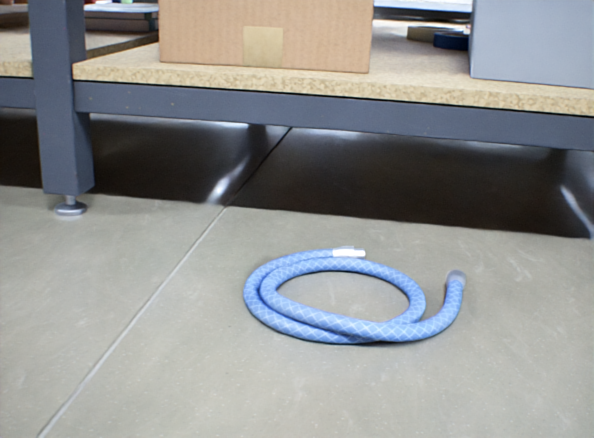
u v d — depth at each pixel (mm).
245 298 648
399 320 610
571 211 978
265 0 787
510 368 569
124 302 649
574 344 611
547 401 524
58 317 614
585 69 782
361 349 588
